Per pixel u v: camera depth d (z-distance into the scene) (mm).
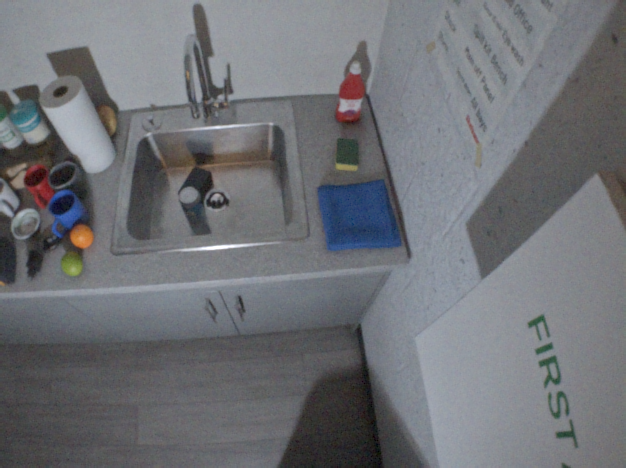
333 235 1037
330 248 1039
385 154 1221
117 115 1243
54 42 978
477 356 422
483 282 405
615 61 343
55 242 1000
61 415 1574
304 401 1689
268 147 1330
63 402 1604
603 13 344
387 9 1047
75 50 1018
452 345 489
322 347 1810
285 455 1573
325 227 1055
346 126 1253
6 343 1553
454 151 761
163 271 994
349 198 1110
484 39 596
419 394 1044
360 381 1741
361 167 1178
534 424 310
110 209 1073
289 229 1066
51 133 1134
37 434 1517
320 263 1026
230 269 1007
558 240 281
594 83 380
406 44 945
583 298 254
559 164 461
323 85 1286
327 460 1569
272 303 1327
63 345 1732
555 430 280
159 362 1734
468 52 654
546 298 299
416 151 963
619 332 218
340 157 1151
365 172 1170
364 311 1554
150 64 1116
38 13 887
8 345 1701
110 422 1585
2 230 1022
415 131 956
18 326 1331
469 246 731
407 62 954
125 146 1177
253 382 1719
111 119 1156
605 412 225
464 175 729
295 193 1121
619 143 357
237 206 1292
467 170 715
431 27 790
